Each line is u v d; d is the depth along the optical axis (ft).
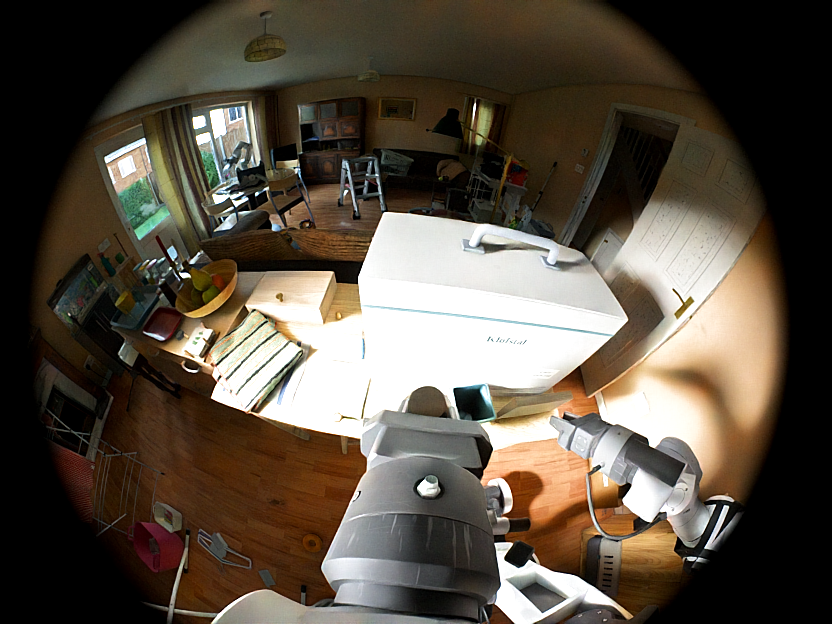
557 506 2.747
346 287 2.441
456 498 0.278
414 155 11.438
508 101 8.038
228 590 1.109
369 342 1.203
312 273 2.209
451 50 3.610
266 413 1.485
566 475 3.136
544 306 0.883
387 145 11.433
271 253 2.902
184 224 5.633
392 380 1.566
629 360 3.092
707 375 1.318
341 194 9.012
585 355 1.186
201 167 5.177
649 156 4.528
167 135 2.779
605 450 0.722
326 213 9.068
